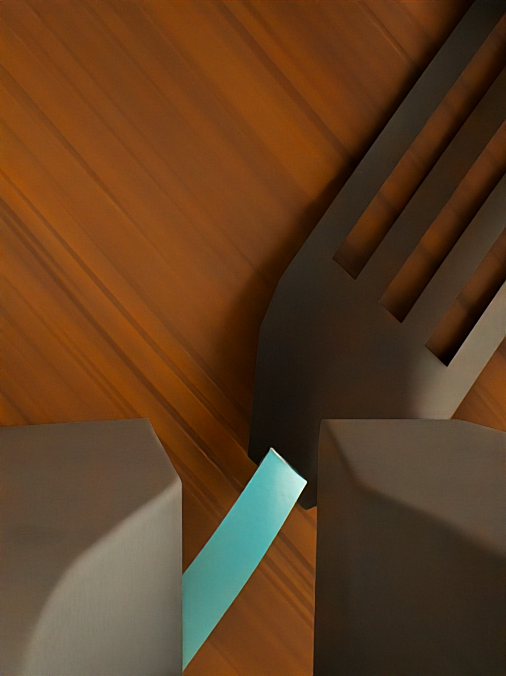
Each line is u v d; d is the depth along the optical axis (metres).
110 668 0.078
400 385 0.159
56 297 0.168
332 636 0.103
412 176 0.156
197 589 0.162
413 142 0.155
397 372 0.159
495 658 0.076
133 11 0.157
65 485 0.089
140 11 0.157
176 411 0.170
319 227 0.157
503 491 0.087
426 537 0.081
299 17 0.154
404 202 0.157
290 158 0.158
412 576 0.083
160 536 0.085
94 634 0.075
